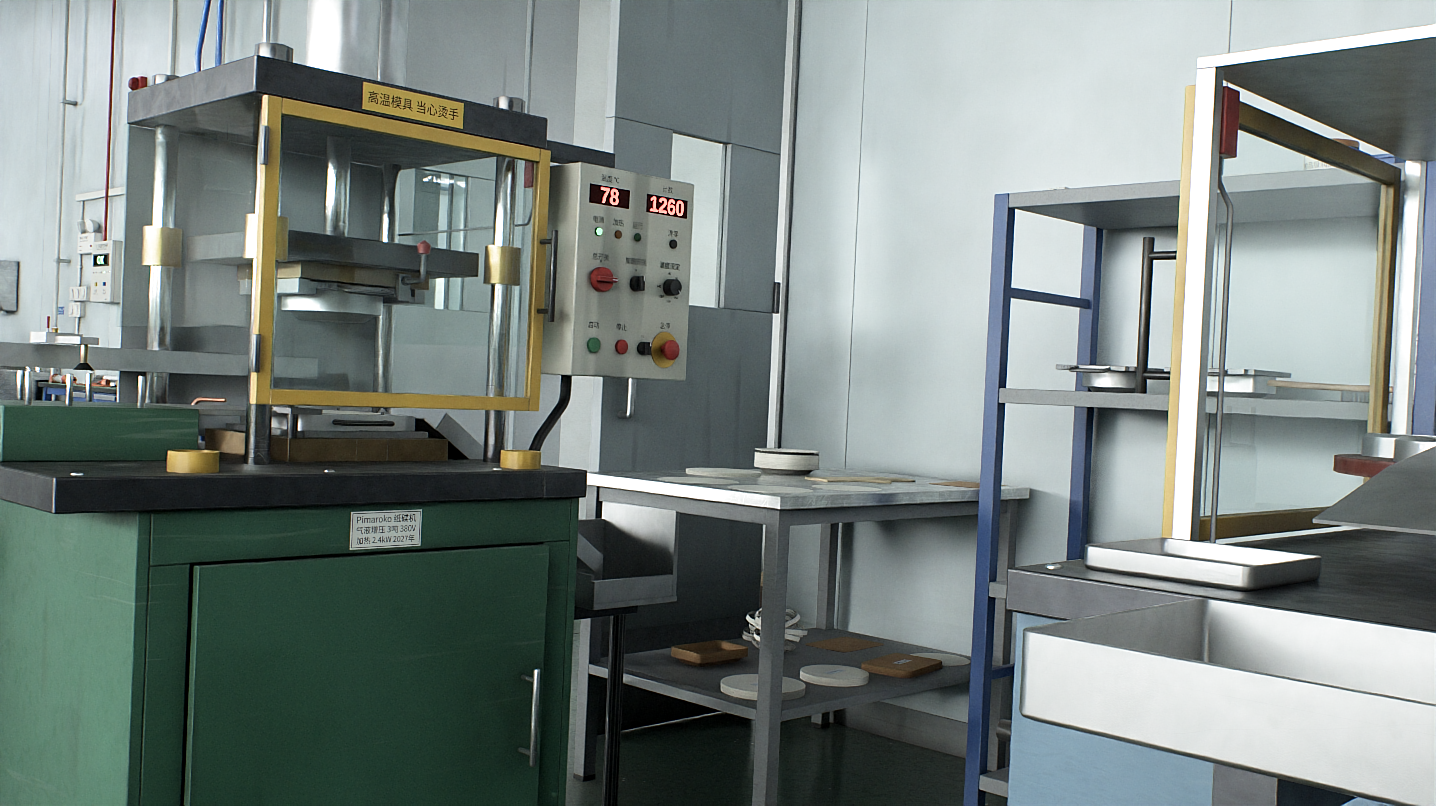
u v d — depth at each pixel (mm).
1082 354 3533
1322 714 770
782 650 3020
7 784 2259
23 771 2208
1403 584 1253
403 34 2683
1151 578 1210
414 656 2226
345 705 2140
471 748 2315
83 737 2035
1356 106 1532
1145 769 1166
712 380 4123
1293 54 1329
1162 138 3459
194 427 2228
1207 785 1127
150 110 2420
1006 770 3289
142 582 1924
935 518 3926
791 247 4337
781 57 4274
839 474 3852
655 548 3055
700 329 4077
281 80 2175
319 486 2091
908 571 3989
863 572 4107
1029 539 3707
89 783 2016
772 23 4238
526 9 5230
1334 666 1029
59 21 8853
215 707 1988
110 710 1967
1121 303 3529
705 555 4137
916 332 3987
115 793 1948
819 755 3795
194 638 1965
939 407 3924
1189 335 1398
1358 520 1054
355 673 2150
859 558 4119
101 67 8344
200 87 2280
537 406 2537
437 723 2264
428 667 2246
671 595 3013
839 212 4201
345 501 2123
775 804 3027
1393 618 1037
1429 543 1682
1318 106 1541
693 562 4102
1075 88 3636
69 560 2088
